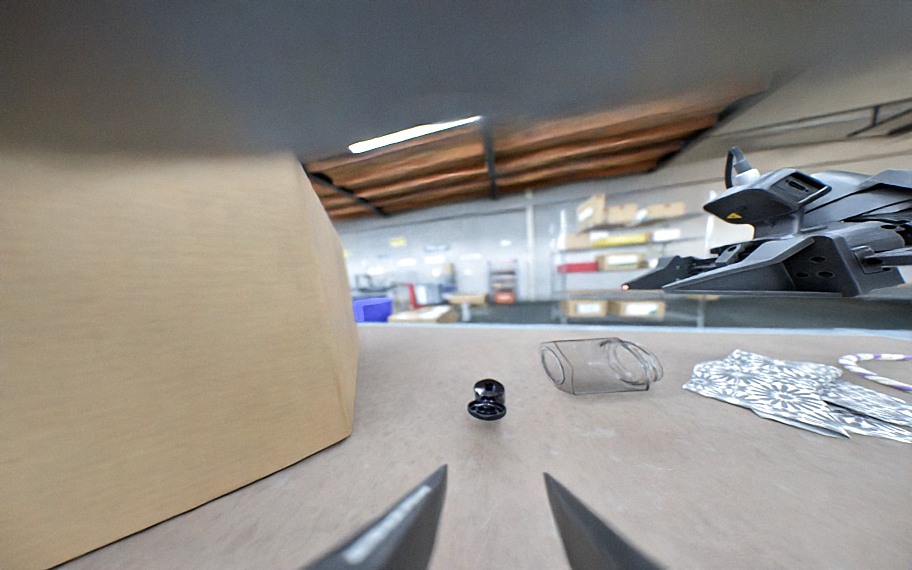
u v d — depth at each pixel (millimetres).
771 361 215
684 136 3569
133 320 89
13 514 79
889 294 2445
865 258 109
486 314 3803
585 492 107
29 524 81
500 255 5740
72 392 83
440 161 3697
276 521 101
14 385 76
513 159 3896
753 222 172
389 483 117
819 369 203
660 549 84
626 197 4724
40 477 81
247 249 108
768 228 166
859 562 78
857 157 3577
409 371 263
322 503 108
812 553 81
